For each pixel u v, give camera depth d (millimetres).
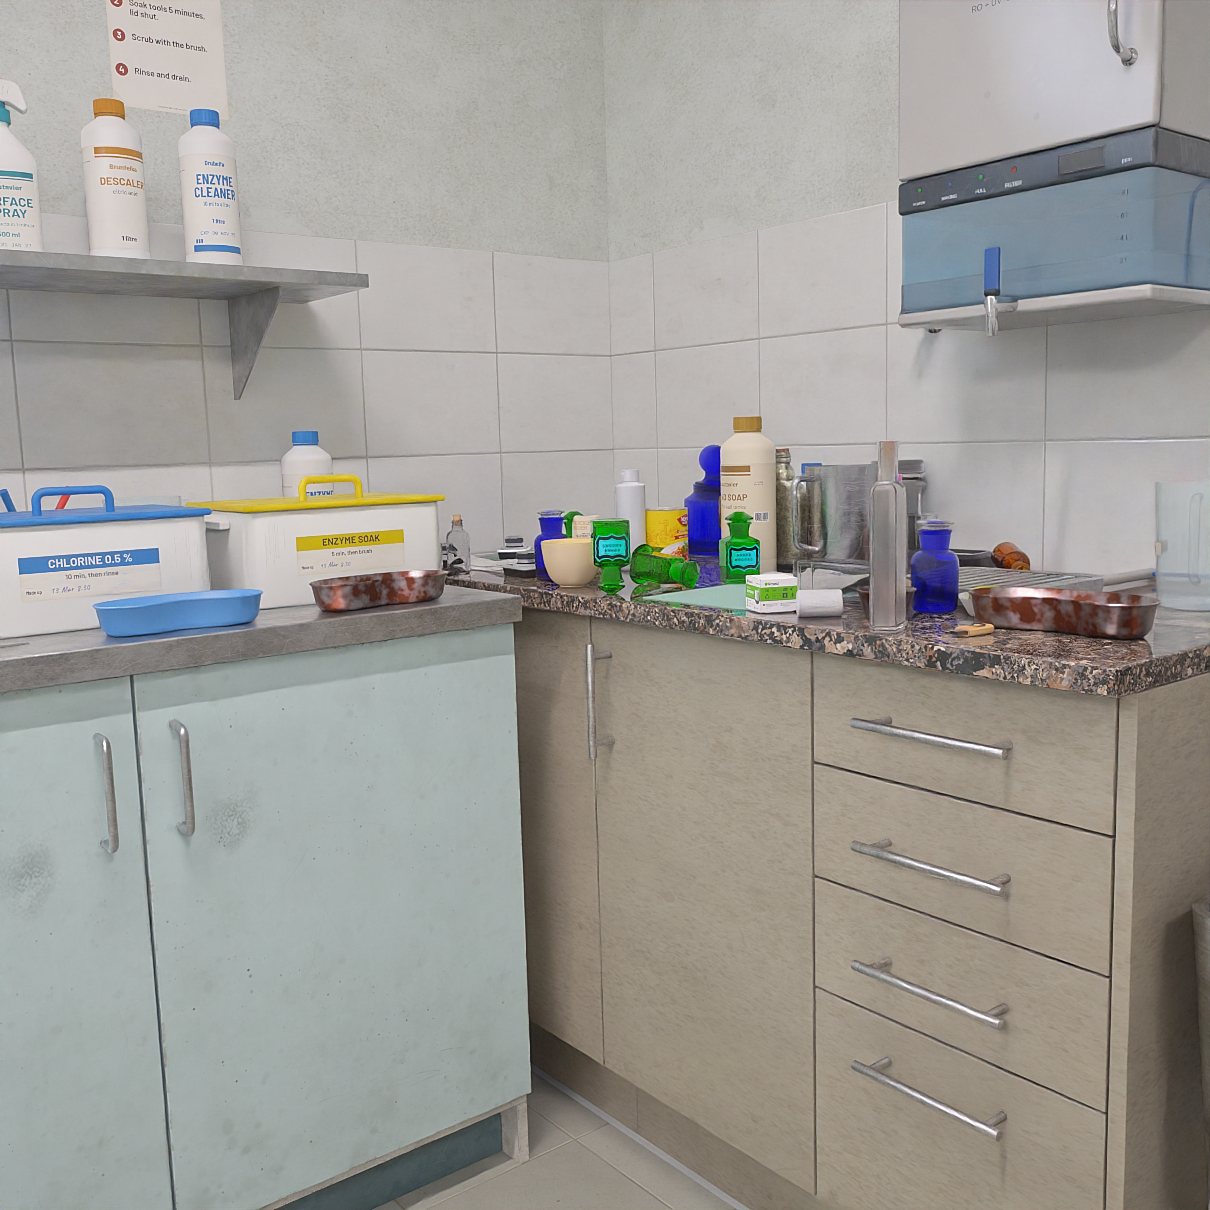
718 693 1599
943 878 1289
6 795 1375
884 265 2037
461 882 1767
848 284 2100
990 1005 1311
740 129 2268
